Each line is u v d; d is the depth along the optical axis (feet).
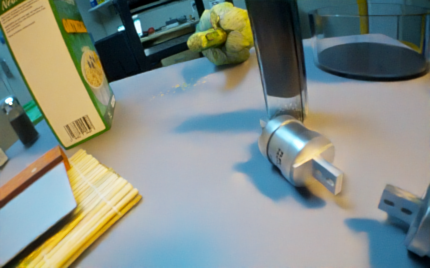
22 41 0.542
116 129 0.802
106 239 0.374
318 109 0.568
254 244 0.309
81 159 0.613
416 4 4.062
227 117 0.652
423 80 0.555
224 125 0.618
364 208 0.301
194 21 6.651
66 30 0.617
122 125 0.818
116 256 0.338
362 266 0.233
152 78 1.322
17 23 0.510
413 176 0.312
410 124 0.418
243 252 0.302
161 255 0.326
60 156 0.535
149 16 8.224
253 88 0.785
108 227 0.388
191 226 0.364
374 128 0.445
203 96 0.838
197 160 0.516
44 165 0.514
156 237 0.359
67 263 0.320
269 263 0.278
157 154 0.581
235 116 0.646
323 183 0.327
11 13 0.486
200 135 0.606
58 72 0.640
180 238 0.348
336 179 0.290
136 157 0.595
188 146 0.575
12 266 0.307
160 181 0.485
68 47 0.623
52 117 0.693
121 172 0.552
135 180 0.509
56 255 0.319
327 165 0.309
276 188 0.389
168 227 0.373
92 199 0.440
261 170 0.437
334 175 0.291
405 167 0.333
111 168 0.558
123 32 6.075
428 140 0.362
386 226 0.264
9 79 3.820
